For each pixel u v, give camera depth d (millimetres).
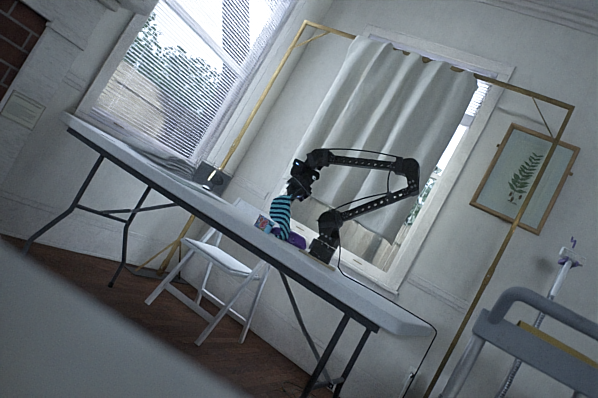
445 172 3170
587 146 2850
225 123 3437
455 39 3395
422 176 2757
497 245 2878
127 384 129
